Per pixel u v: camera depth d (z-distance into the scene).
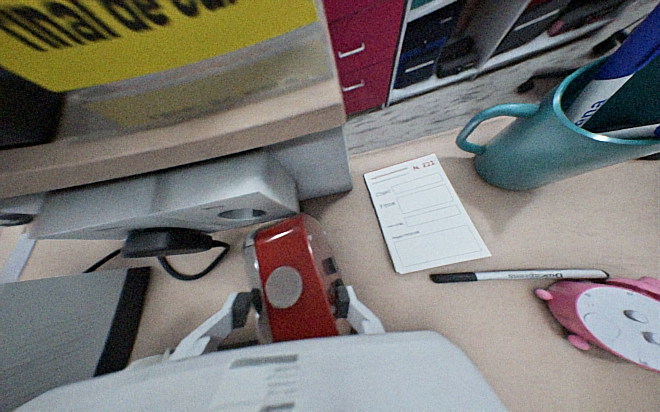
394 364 0.092
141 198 0.133
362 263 0.238
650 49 0.143
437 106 1.317
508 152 0.194
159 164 0.109
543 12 1.077
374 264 0.235
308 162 0.170
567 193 0.220
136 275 0.275
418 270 0.223
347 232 0.253
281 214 0.179
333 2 0.783
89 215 0.136
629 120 0.180
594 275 0.192
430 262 0.215
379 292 0.225
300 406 0.075
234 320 0.124
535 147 0.171
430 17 0.982
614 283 0.192
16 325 0.200
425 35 1.050
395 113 1.370
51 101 0.109
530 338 0.192
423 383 0.087
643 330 0.167
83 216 0.137
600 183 0.218
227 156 0.130
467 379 0.092
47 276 0.326
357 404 0.078
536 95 1.207
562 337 0.190
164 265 0.287
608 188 0.215
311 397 0.078
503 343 0.194
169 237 0.157
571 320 0.179
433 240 0.221
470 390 0.088
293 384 0.081
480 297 0.206
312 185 0.226
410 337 0.106
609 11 1.148
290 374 0.084
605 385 0.180
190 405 0.075
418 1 0.878
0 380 0.194
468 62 1.202
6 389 0.196
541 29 1.156
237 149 0.104
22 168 0.105
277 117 0.088
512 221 0.220
